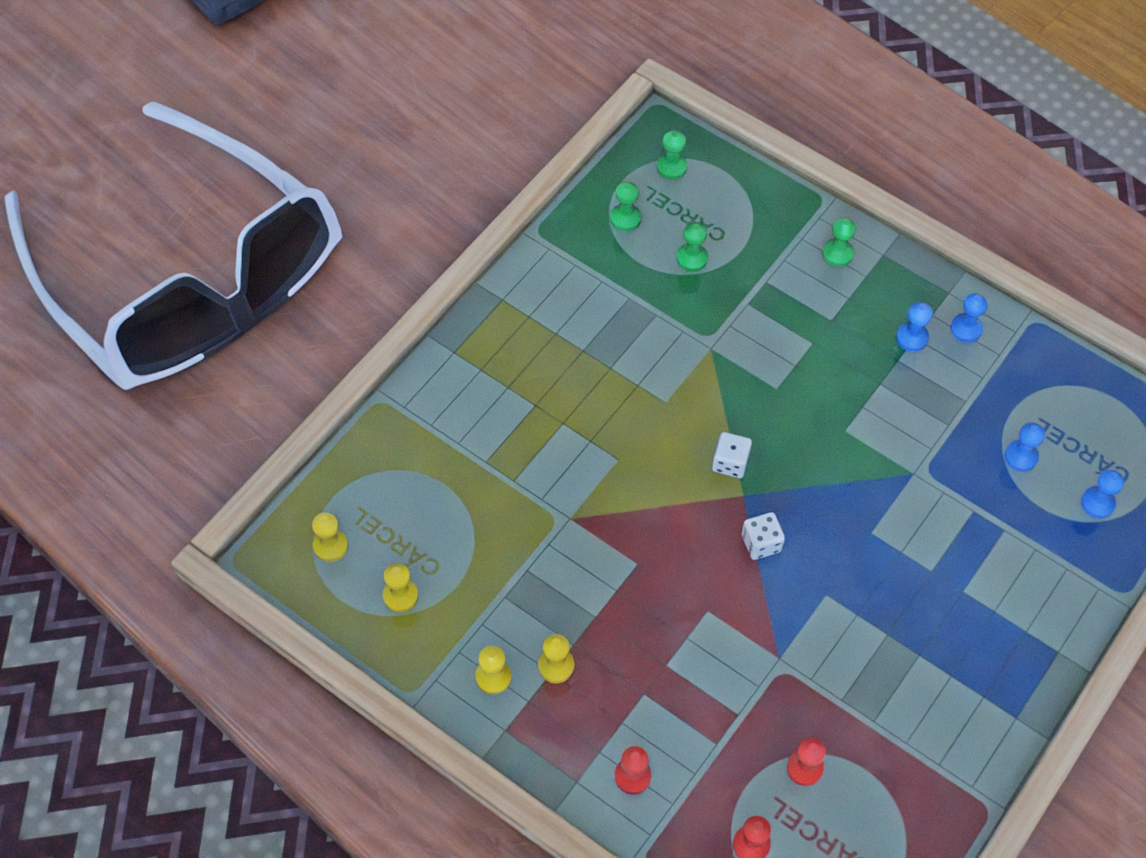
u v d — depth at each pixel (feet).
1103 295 3.029
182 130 3.193
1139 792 2.578
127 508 2.800
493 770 2.530
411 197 3.120
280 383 2.922
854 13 5.182
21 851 3.885
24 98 3.229
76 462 2.842
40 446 2.856
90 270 3.034
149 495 2.812
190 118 3.169
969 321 2.902
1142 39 5.161
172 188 3.126
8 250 3.054
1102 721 2.634
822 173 3.087
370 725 2.620
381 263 3.047
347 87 3.248
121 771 3.984
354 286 3.022
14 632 4.153
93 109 3.217
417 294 3.015
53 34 3.310
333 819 2.547
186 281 2.817
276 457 2.787
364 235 3.077
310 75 3.262
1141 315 3.009
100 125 3.198
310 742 2.606
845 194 3.077
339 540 2.706
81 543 2.768
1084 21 5.193
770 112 3.228
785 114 3.226
